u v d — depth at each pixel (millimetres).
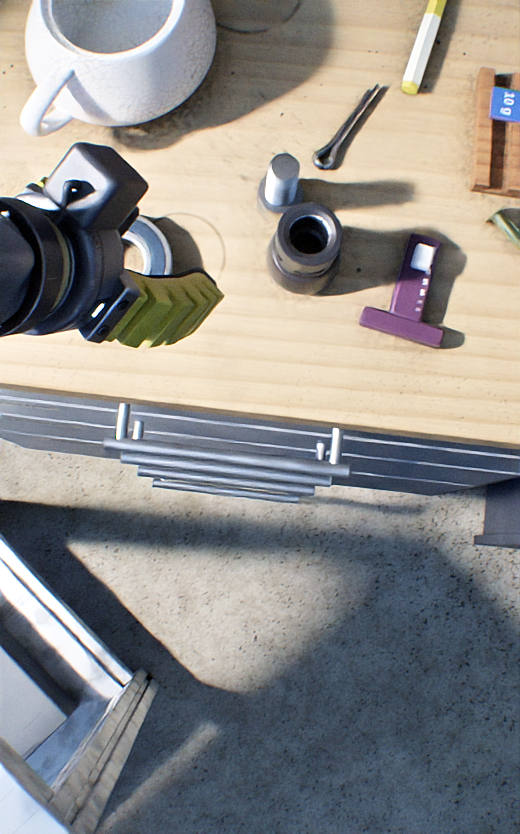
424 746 1508
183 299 388
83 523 1516
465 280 685
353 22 704
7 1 690
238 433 889
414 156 694
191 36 622
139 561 1515
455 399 675
